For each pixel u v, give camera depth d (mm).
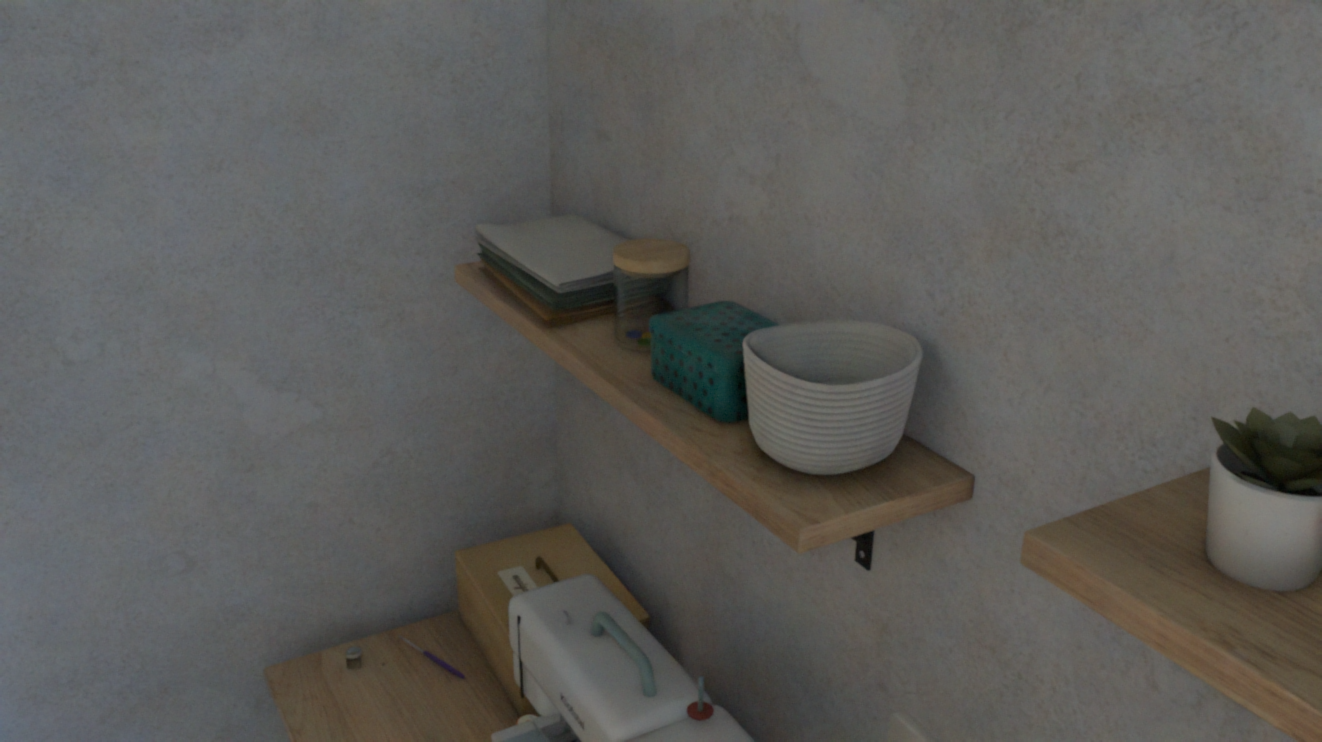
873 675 1294
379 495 1818
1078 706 1033
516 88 1699
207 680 1780
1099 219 914
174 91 1472
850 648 1322
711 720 1209
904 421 1078
